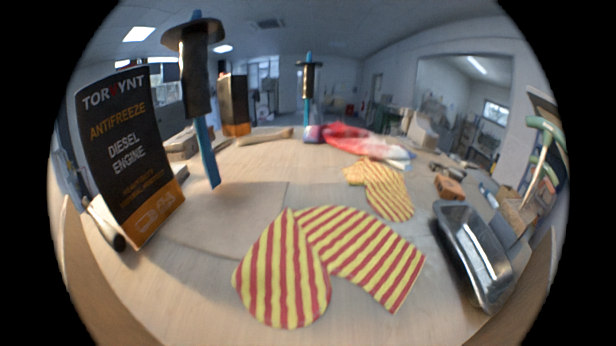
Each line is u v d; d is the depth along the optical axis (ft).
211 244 0.399
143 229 0.321
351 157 1.009
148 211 0.351
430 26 3.534
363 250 0.417
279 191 0.647
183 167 0.689
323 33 9.701
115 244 0.209
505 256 0.175
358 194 0.665
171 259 0.326
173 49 0.260
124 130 0.207
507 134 1.767
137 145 0.277
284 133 1.244
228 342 0.188
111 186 0.184
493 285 0.172
